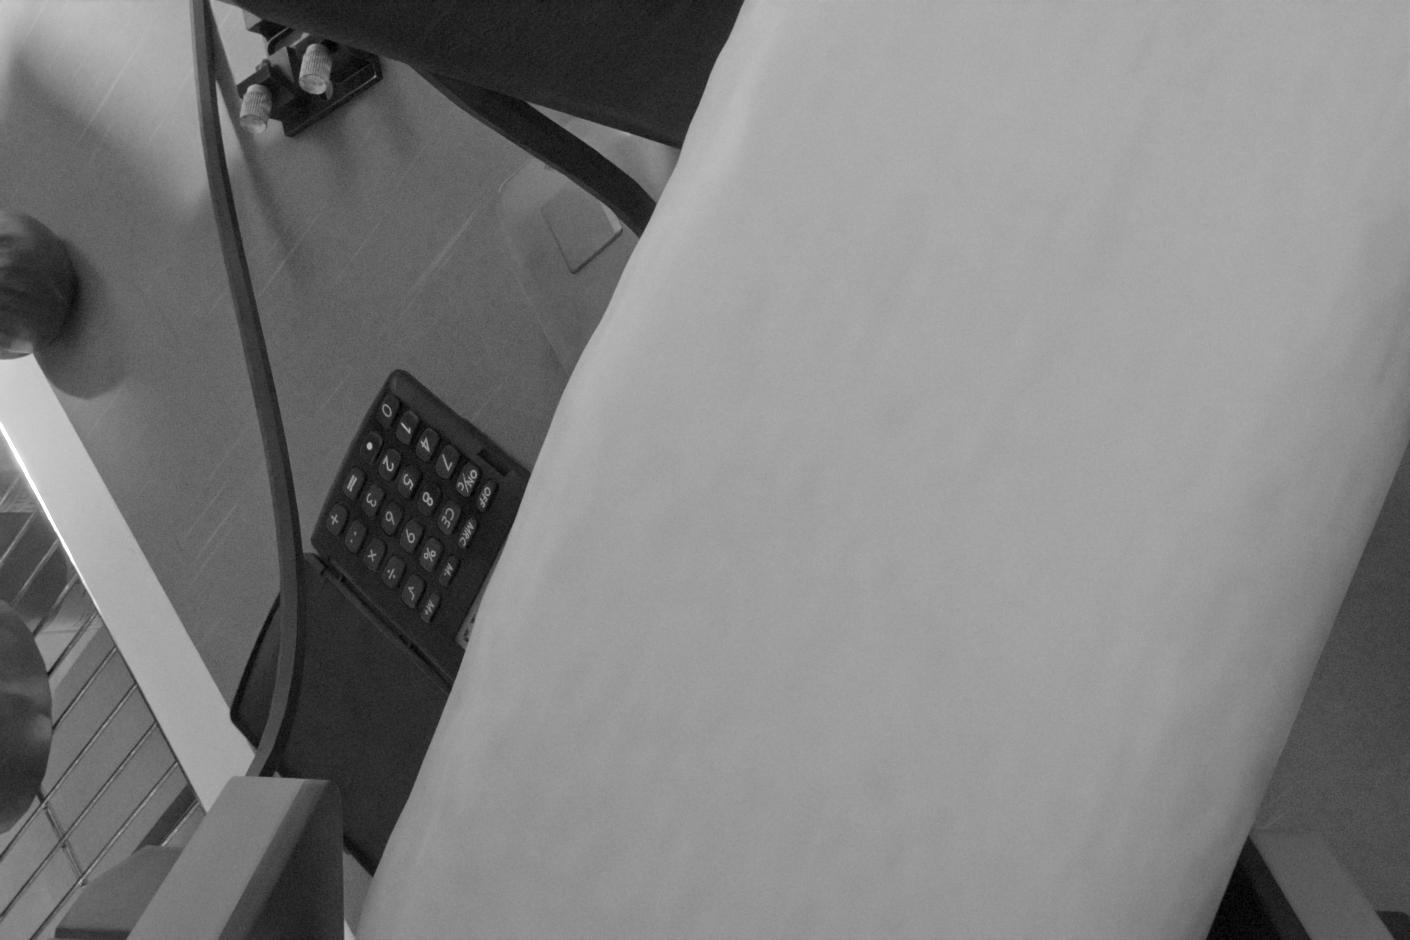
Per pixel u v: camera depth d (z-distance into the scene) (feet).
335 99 1.779
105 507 2.014
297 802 0.361
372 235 1.760
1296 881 0.347
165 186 1.953
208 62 1.885
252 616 1.852
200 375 1.911
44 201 2.085
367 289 1.762
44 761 3.190
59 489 2.066
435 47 0.456
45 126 2.087
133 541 1.983
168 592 1.935
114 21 2.013
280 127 1.844
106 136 2.018
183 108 1.938
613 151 1.460
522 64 0.482
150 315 1.964
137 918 0.339
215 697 1.894
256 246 1.862
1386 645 1.181
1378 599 1.185
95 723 4.295
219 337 1.894
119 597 1.995
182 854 0.338
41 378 2.092
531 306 1.527
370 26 0.436
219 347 1.894
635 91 0.523
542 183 1.513
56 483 2.070
